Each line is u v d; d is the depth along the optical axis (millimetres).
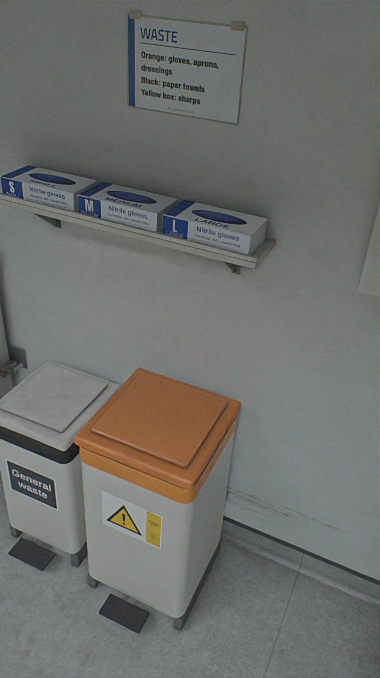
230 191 1460
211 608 1932
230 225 1381
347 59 1201
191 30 1305
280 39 1236
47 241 1815
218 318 1676
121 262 1728
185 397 1705
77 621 1871
